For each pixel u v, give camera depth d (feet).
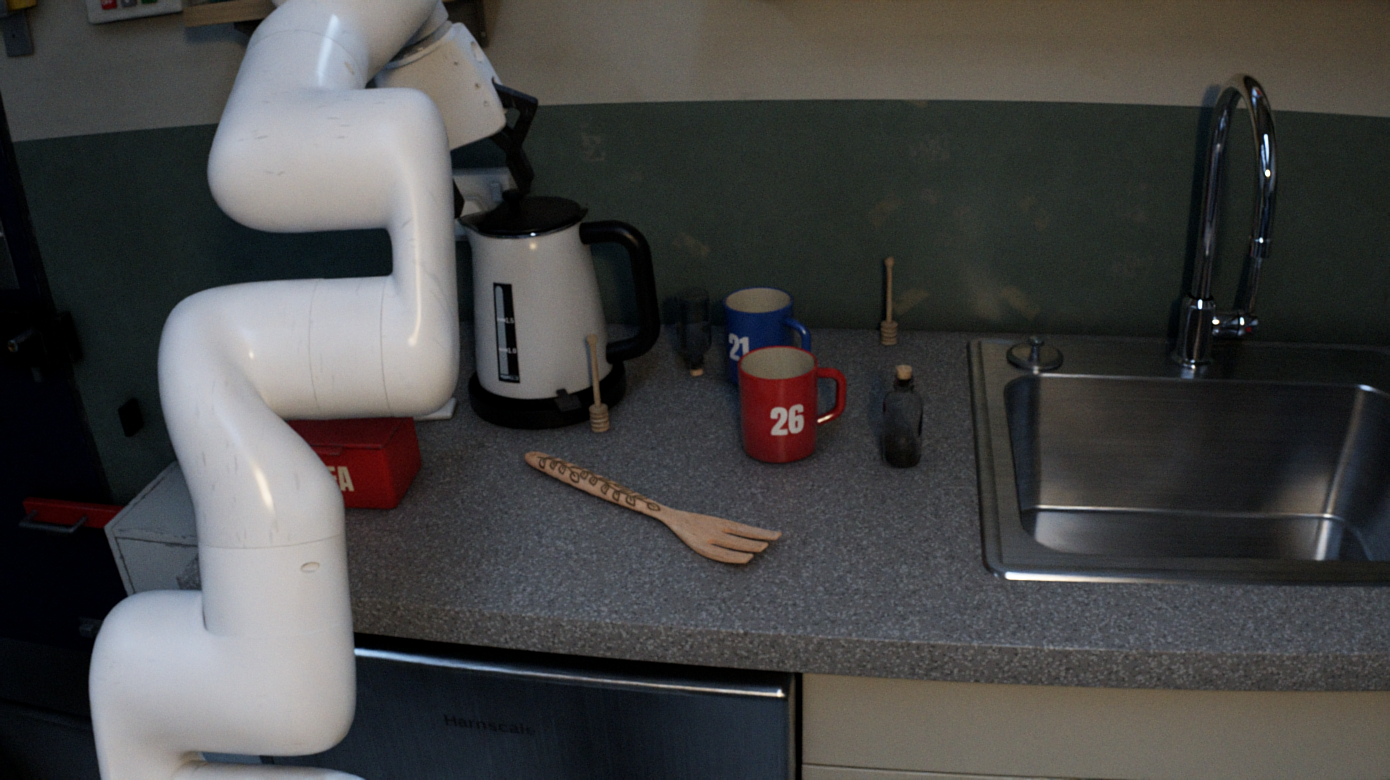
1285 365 4.046
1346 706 2.827
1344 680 2.642
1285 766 2.959
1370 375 3.918
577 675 3.158
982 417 3.855
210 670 1.911
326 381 2.075
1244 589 2.895
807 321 4.663
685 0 4.175
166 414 1.959
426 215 2.080
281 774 2.054
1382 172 3.866
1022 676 2.834
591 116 4.458
